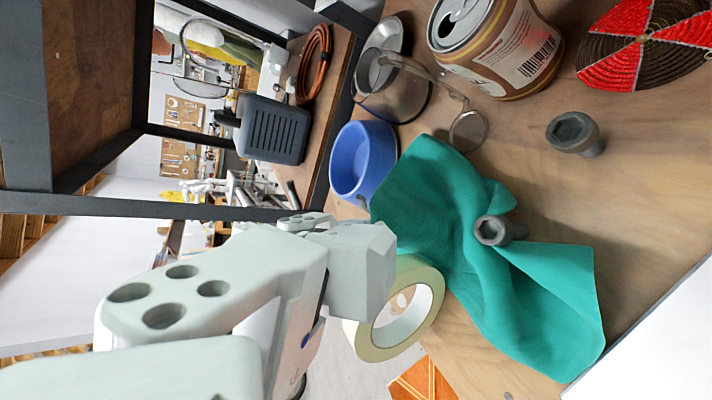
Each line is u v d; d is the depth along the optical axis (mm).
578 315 167
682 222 142
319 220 144
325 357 2104
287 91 737
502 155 234
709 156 137
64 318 2396
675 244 143
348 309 105
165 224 3917
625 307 157
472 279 242
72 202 363
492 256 191
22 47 287
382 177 352
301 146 568
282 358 74
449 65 180
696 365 125
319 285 87
